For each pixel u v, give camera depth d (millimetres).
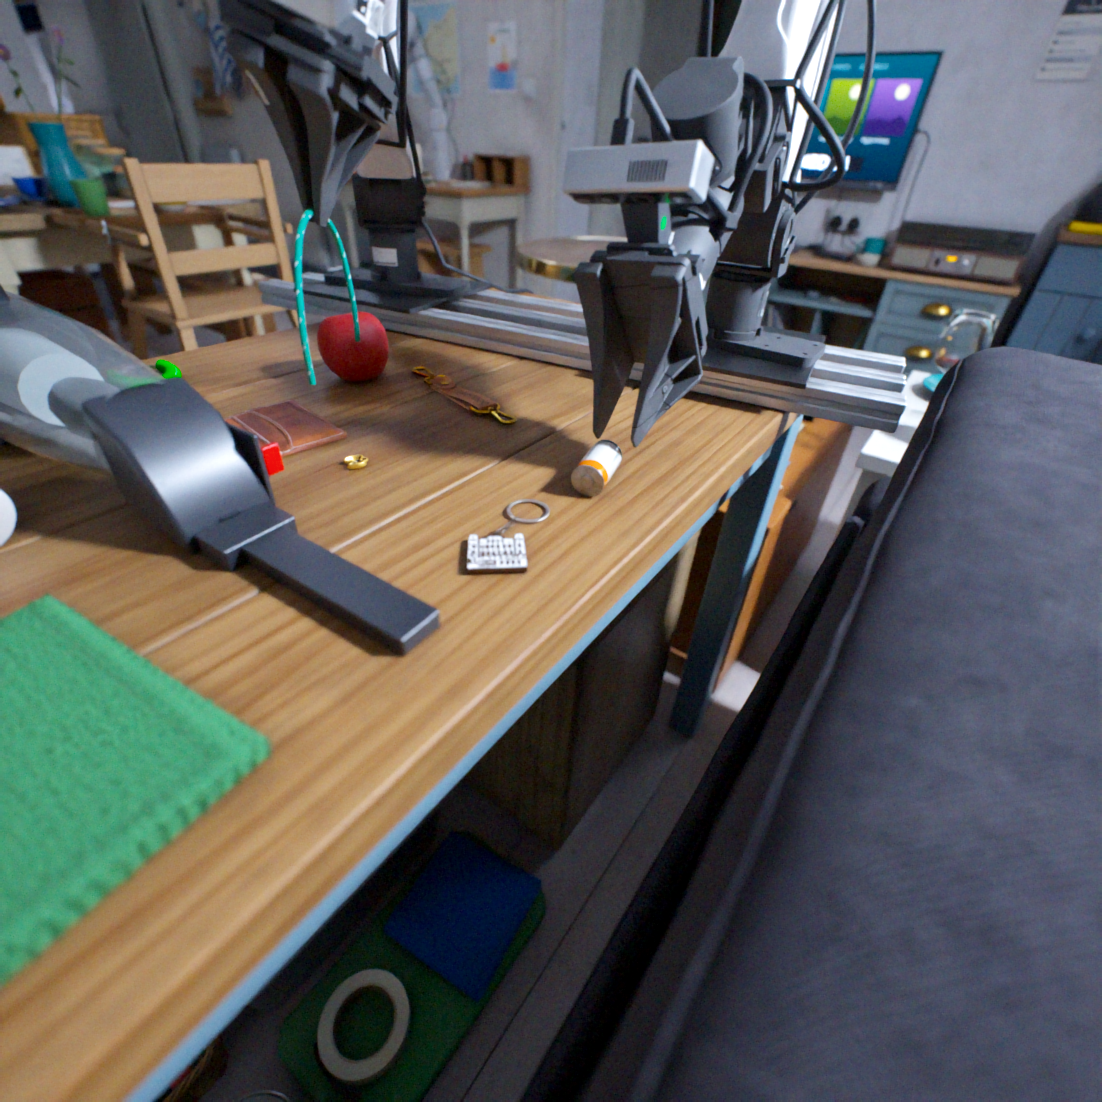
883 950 120
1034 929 122
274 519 350
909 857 136
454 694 265
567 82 3059
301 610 307
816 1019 112
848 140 517
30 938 171
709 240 411
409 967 786
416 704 260
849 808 151
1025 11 1944
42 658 253
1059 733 166
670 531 408
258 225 1613
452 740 257
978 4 1998
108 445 322
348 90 335
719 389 588
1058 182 2081
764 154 426
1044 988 113
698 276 385
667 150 324
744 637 1293
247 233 1598
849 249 2546
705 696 1061
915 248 2085
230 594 315
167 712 233
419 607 295
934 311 2120
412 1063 705
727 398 590
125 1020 164
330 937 786
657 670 1004
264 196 1478
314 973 799
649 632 858
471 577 336
